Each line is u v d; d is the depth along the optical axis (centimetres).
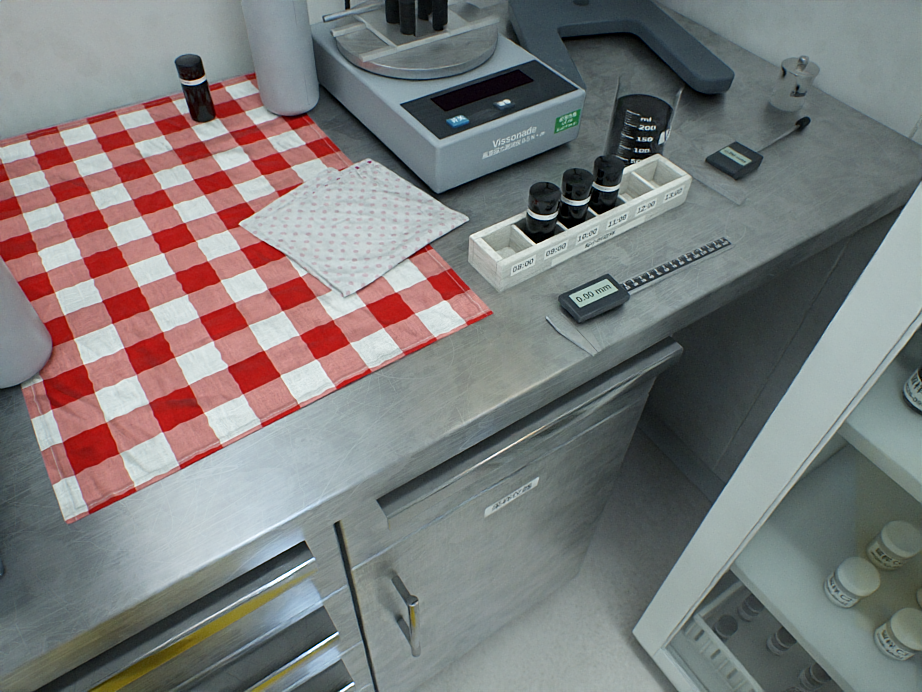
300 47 77.7
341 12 80.7
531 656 125.8
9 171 75.6
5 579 46.9
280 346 60.6
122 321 61.9
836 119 87.6
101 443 53.7
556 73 79.1
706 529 87.4
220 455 53.6
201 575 48.4
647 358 67.8
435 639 98.7
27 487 51.3
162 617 49.1
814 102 90.1
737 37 100.8
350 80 79.6
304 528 52.3
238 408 56.2
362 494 53.9
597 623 129.9
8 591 46.4
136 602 46.2
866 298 55.3
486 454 60.3
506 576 98.1
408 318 63.2
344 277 65.3
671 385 147.7
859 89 89.2
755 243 71.7
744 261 69.8
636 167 73.9
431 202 74.1
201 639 51.5
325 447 54.3
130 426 54.8
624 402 79.1
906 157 82.6
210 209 72.3
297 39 76.8
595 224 67.9
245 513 50.5
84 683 47.5
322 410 56.6
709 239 71.9
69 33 80.0
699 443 147.8
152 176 75.8
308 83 81.3
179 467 52.7
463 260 68.7
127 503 50.8
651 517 144.3
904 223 50.3
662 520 144.0
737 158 78.9
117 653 48.8
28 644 44.2
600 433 81.4
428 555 75.8
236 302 63.8
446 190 75.9
